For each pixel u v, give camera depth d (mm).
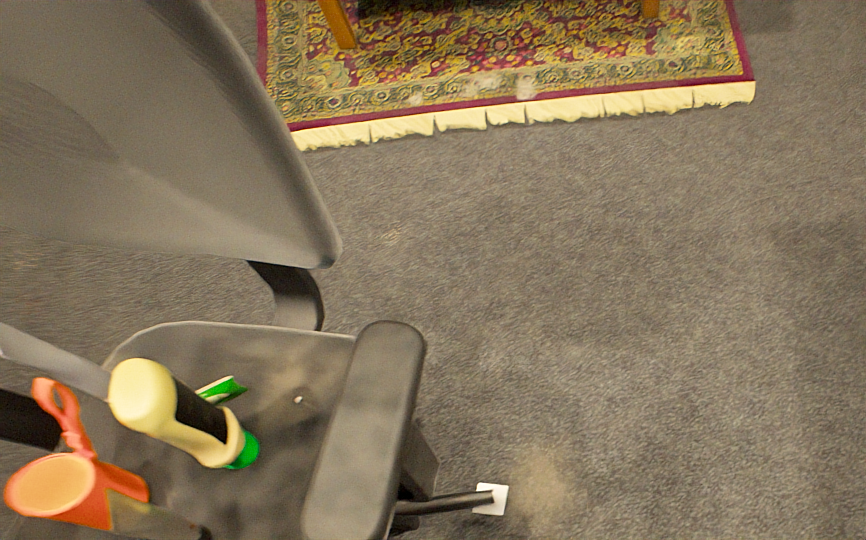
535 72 1643
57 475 689
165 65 476
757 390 1358
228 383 792
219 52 461
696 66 1648
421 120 1597
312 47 1681
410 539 1257
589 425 1334
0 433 784
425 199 1521
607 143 1573
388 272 1455
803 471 1300
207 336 859
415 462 740
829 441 1320
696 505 1277
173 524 693
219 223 633
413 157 1563
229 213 610
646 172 1543
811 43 1687
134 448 800
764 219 1498
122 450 800
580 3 1729
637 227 1492
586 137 1579
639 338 1399
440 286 1443
